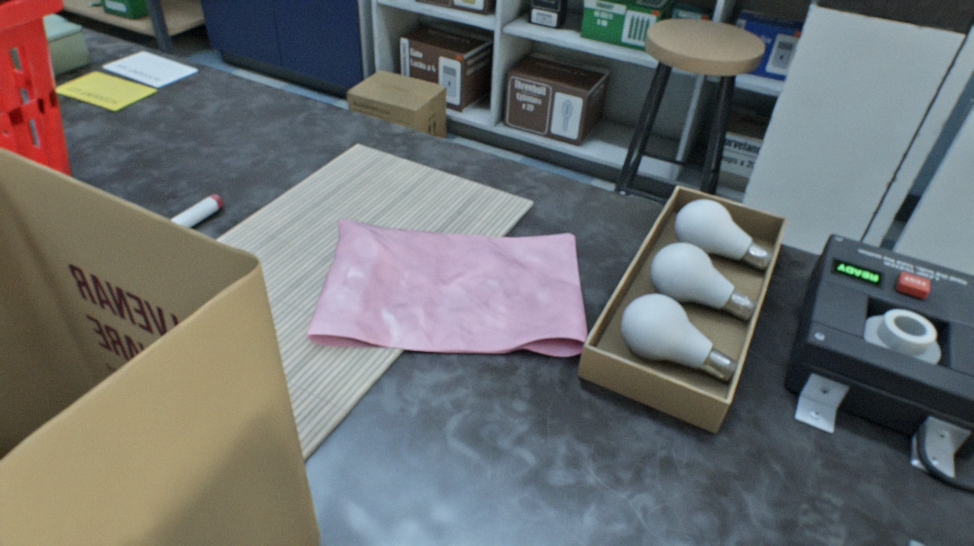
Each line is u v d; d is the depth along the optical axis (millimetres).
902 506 502
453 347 601
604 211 793
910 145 1590
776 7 2151
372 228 694
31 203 388
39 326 464
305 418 535
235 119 931
